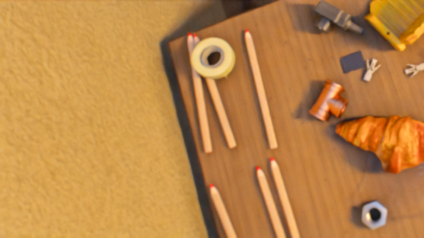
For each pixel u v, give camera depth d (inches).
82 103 18.65
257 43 25.83
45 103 16.70
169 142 24.15
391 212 23.34
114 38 22.68
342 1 25.95
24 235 13.92
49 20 18.54
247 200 24.05
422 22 21.91
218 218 23.98
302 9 26.04
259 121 24.88
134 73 23.29
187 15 33.02
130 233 18.59
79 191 16.74
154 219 20.47
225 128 24.63
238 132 24.85
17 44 16.43
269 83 25.29
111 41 22.33
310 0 26.12
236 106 25.16
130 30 24.47
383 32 23.97
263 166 24.36
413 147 22.08
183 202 23.33
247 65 25.61
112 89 20.98
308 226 23.53
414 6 25.23
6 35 16.09
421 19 23.35
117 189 18.80
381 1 25.44
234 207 24.03
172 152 24.07
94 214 17.04
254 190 24.13
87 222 16.57
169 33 29.01
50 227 14.94
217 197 23.91
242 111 25.08
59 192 15.83
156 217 20.67
